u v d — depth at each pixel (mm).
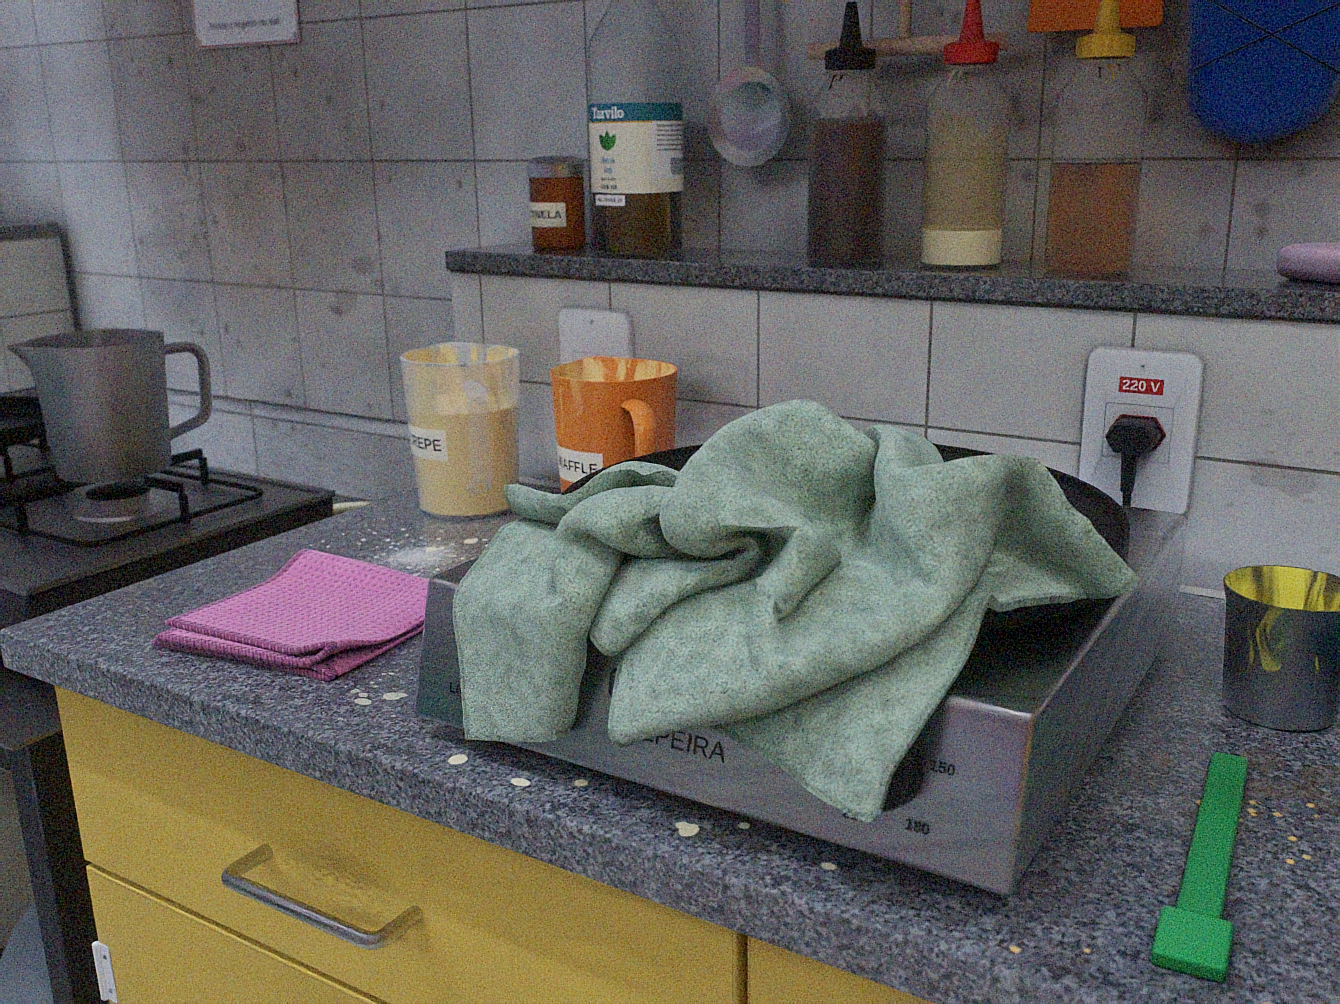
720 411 1069
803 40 1087
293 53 1411
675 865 575
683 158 1179
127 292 1682
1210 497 872
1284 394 830
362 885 742
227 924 833
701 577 570
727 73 1133
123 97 1586
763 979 592
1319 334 810
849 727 532
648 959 629
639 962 633
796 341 1013
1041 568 593
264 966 821
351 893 750
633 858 588
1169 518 768
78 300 1746
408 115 1344
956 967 507
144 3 1522
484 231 1329
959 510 539
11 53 1686
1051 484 560
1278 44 852
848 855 575
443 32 1292
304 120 1428
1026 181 1016
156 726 818
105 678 797
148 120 1572
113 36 1567
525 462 1201
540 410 1175
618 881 597
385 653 808
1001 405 935
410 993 743
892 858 545
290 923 792
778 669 528
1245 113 873
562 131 1244
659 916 618
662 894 584
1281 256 860
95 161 1649
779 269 998
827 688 552
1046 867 563
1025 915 529
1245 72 867
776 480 588
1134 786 632
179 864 846
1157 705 720
